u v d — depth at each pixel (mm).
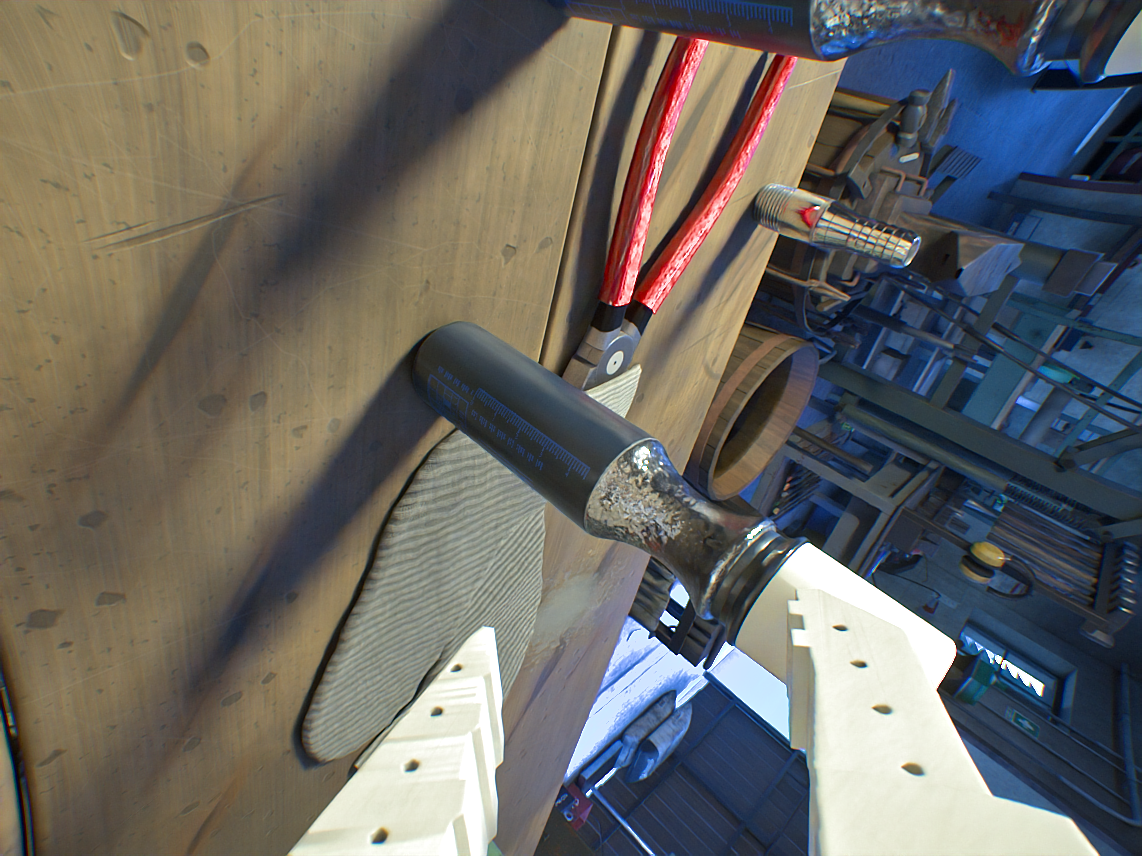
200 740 212
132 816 209
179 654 187
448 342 185
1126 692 4638
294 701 238
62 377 129
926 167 1735
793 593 122
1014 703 4351
